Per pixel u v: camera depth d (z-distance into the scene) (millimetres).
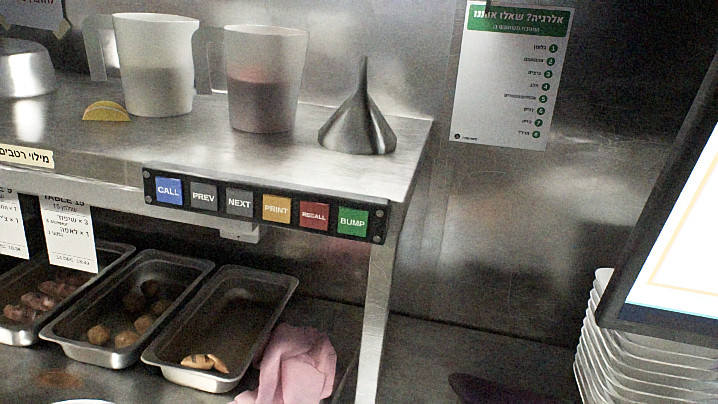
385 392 905
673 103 854
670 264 476
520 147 930
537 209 971
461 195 992
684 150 410
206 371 825
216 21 964
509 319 1072
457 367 979
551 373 986
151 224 1174
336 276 1122
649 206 455
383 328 672
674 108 856
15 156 679
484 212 995
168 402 844
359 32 917
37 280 1088
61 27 1030
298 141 763
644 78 849
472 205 995
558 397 876
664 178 433
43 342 947
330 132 743
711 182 419
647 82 850
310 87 974
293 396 842
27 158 676
